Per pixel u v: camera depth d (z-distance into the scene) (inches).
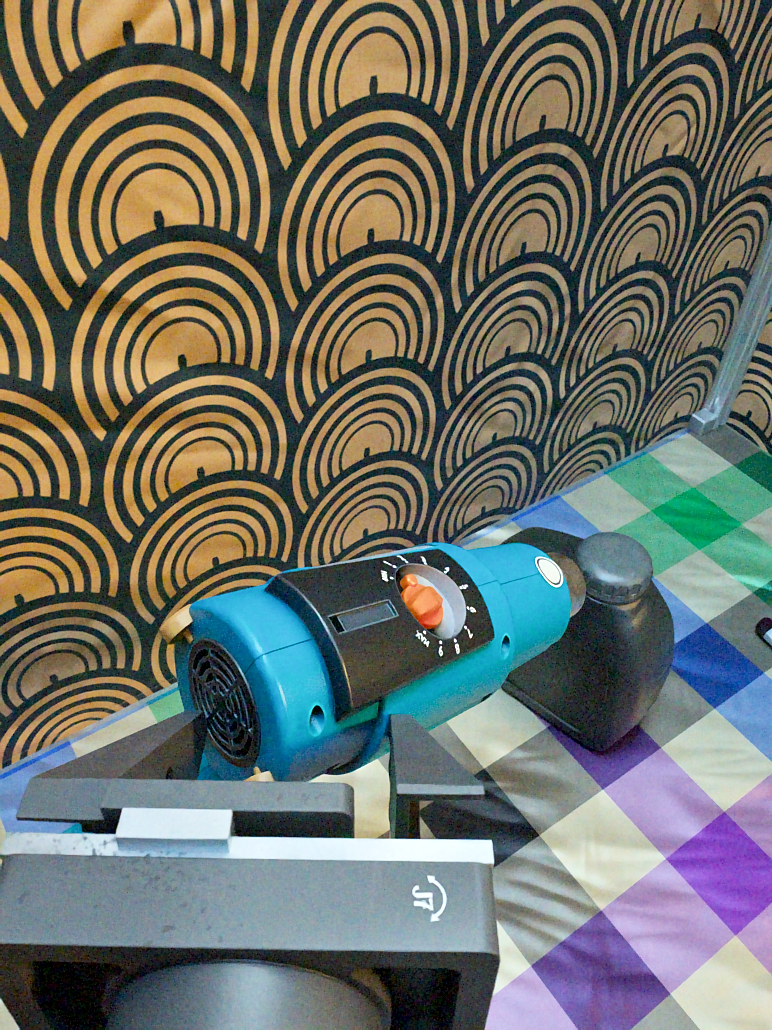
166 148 15.37
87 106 14.15
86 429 18.07
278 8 14.97
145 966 6.34
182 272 17.11
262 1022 5.92
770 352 31.70
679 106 22.59
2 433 16.97
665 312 28.42
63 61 13.52
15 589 19.61
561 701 23.67
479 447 26.95
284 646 10.05
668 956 20.22
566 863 21.77
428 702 11.61
